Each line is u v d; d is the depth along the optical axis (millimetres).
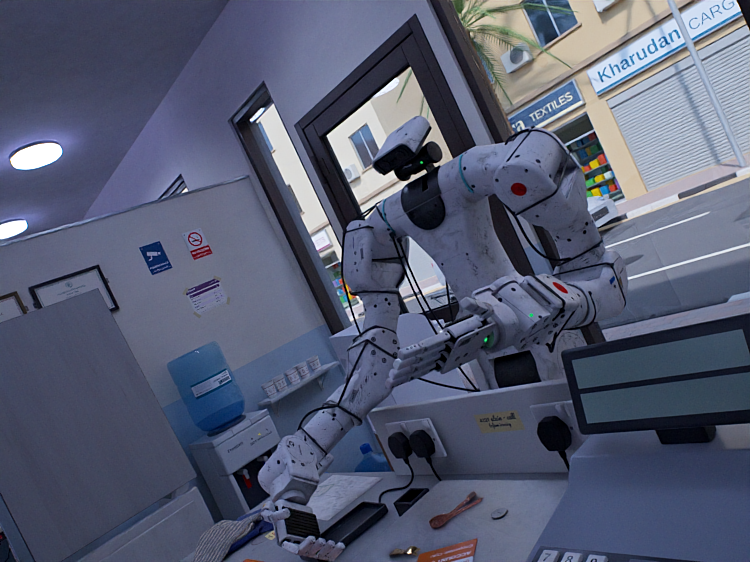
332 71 2877
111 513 2275
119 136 4326
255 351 3405
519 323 914
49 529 2151
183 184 4323
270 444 2949
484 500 884
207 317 3286
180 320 3192
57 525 2169
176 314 3187
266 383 3328
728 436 580
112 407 2405
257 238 3597
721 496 537
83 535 2202
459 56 2397
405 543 866
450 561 763
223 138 3713
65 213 5475
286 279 3646
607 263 1164
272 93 3241
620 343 629
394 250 1445
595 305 1106
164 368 3079
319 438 1256
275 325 3523
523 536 744
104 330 2490
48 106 3443
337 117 2962
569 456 1062
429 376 2368
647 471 609
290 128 3238
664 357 593
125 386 2459
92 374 2406
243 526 1512
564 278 1230
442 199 1250
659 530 543
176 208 3337
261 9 3070
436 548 813
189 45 3500
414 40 2493
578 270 1214
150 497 2368
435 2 2387
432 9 2400
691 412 575
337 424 1277
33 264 2837
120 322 3006
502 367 1356
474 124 2434
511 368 1335
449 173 1223
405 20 2490
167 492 2408
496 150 1178
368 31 2643
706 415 565
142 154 4536
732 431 585
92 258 3003
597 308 1113
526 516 787
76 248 2970
